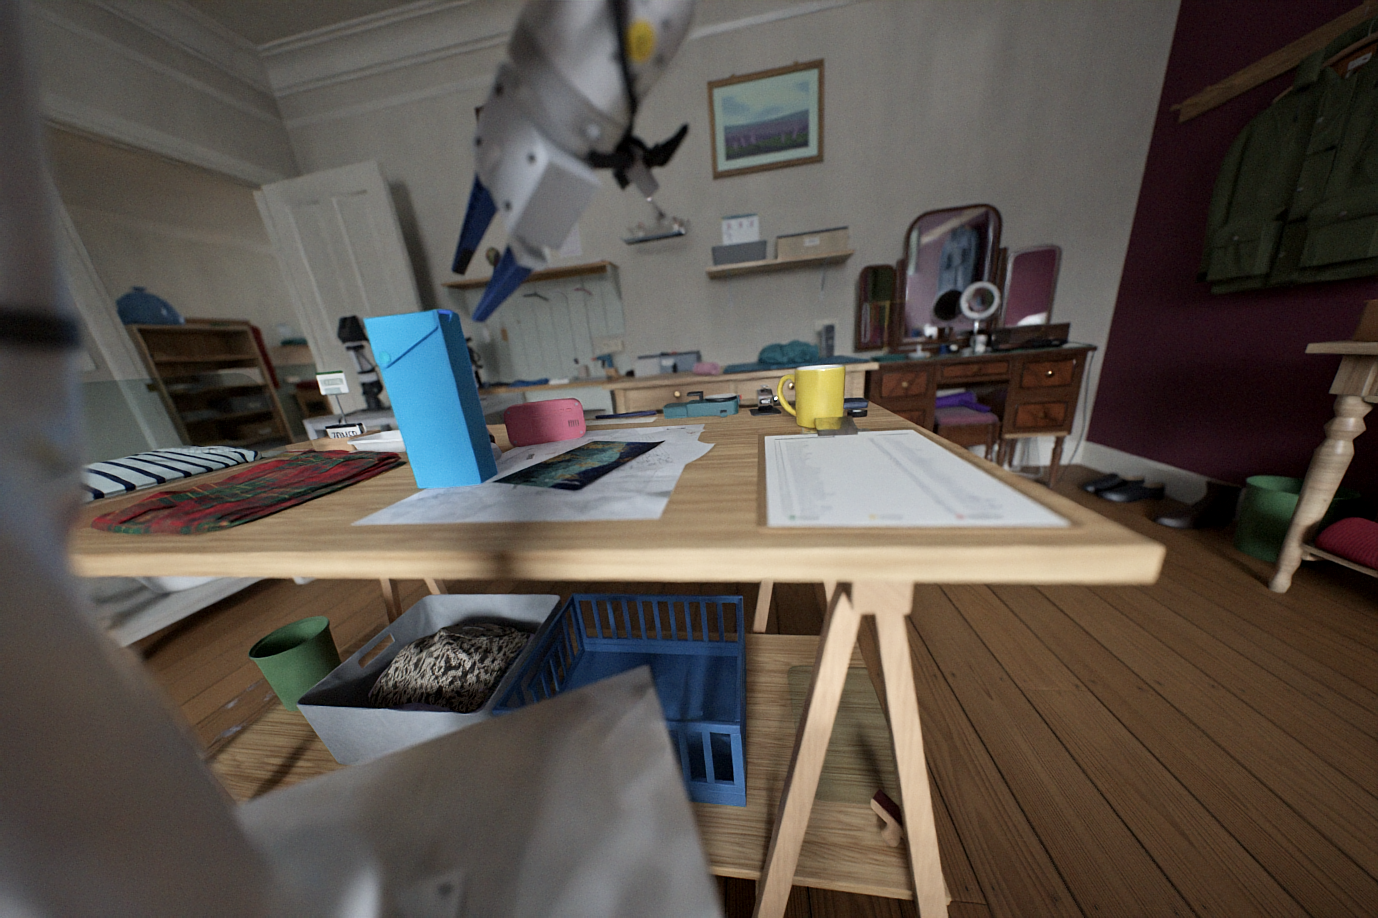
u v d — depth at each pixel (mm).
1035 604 1229
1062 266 2045
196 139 1985
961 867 654
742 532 307
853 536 286
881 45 1880
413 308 2303
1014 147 1926
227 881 114
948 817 722
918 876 428
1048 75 1829
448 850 218
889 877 505
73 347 151
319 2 1921
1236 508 1572
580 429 710
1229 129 1550
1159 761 780
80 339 154
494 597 932
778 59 1951
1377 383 973
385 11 1999
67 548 99
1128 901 600
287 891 139
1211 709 867
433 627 964
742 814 587
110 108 1717
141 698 103
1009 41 1812
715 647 873
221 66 2083
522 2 1972
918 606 1268
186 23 1918
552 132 251
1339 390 1028
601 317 2447
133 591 1526
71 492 123
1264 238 1360
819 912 619
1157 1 1707
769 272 2249
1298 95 1286
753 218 2176
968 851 673
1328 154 1221
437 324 435
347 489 526
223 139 2090
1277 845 645
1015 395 1890
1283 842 648
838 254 1966
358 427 801
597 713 293
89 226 3832
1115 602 1206
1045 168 1933
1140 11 1723
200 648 1393
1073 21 1762
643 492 411
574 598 887
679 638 953
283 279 5429
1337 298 1288
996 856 664
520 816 232
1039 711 898
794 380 643
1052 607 1210
